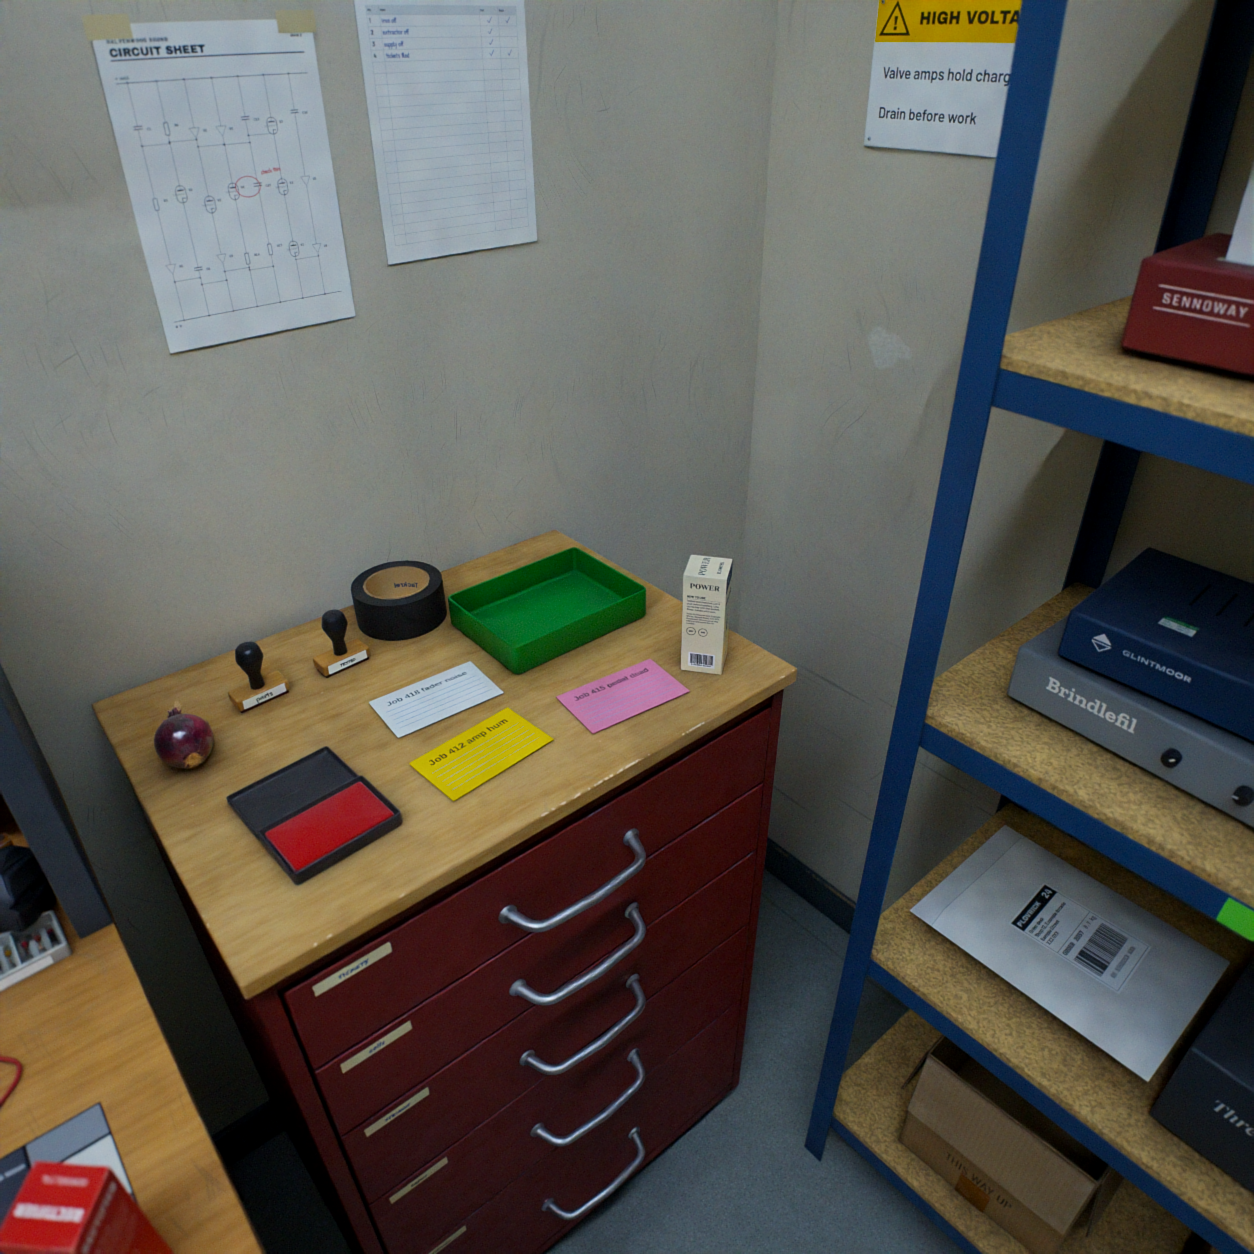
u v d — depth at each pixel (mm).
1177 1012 1037
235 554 1048
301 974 738
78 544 928
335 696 993
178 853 797
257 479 1028
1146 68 912
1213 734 797
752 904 1244
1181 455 652
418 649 1070
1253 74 841
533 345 1199
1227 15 821
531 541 1300
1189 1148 930
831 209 1279
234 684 1014
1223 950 1144
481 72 993
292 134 894
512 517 1299
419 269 1050
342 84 907
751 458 1592
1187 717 818
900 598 1445
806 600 1614
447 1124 972
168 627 1031
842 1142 1488
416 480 1169
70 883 747
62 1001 723
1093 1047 1036
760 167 1326
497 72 1004
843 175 1243
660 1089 1306
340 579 1156
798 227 1335
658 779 956
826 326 1363
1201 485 1027
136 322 877
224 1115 1418
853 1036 1656
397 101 947
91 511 923
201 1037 1319
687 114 1201
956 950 1158
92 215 813
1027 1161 1118
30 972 740
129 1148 621
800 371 1435
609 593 1166
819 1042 1647
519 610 1134
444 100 980
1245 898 734
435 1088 928
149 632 1018
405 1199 982
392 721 952
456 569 1233
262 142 879
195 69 814
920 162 1149
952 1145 1210
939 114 1101
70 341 846
